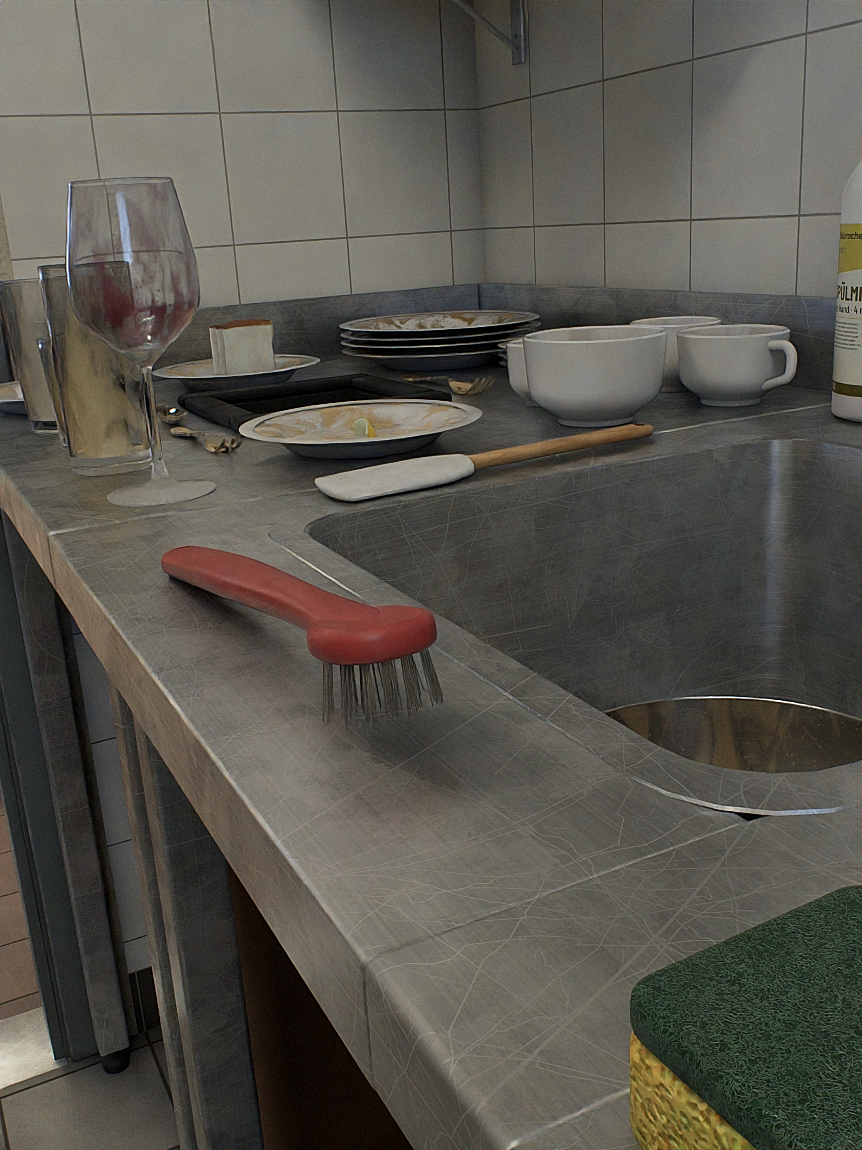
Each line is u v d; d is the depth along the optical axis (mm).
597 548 762
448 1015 244
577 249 1322
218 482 778
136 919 1525
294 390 1155
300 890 302
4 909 1883
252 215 1363
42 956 1477
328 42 1354
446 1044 235
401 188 1441
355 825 324
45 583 1292
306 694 417
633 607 787
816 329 993
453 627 471
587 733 369
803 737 698
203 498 734
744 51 1031
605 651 784
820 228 990
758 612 838
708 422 886
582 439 796
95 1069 1507
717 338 912
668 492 779
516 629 746
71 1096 1462
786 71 991
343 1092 1096
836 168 962
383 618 378
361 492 695
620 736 365
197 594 540
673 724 718
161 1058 1520
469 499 709
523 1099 220
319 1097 1083
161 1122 1410
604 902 280
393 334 1262
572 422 898
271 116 1345
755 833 307
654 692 813
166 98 1286
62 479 819
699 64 1086
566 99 1287
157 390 1262
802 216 1006
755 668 849
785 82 995
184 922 709
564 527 746
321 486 713
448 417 881
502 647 744
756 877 287
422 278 1485
